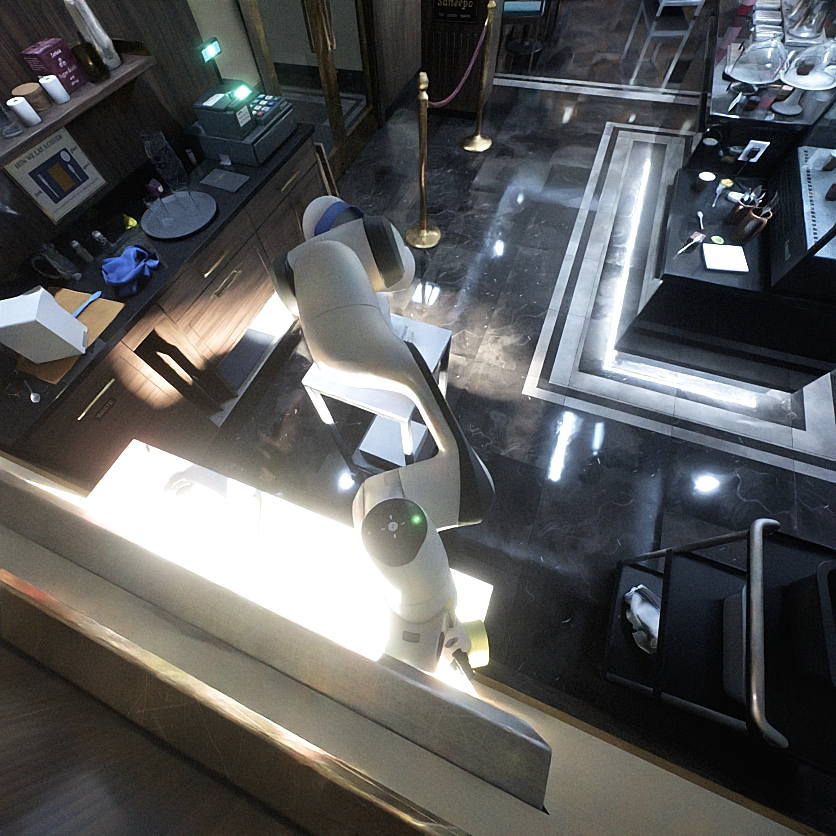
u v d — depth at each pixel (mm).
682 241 1719
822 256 1388
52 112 1244
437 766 263
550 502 1862
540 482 1913
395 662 351
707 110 1821
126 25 1497
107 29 1446
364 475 1990
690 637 1141
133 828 95
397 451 1691
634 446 1971
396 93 3687
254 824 113
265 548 877
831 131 1662
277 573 850
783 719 769
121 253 1548
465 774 270
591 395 2129
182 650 269
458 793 235
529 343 2326
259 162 1773
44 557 343
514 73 4001
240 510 924
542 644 1587
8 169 1311
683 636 1144
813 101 1755
